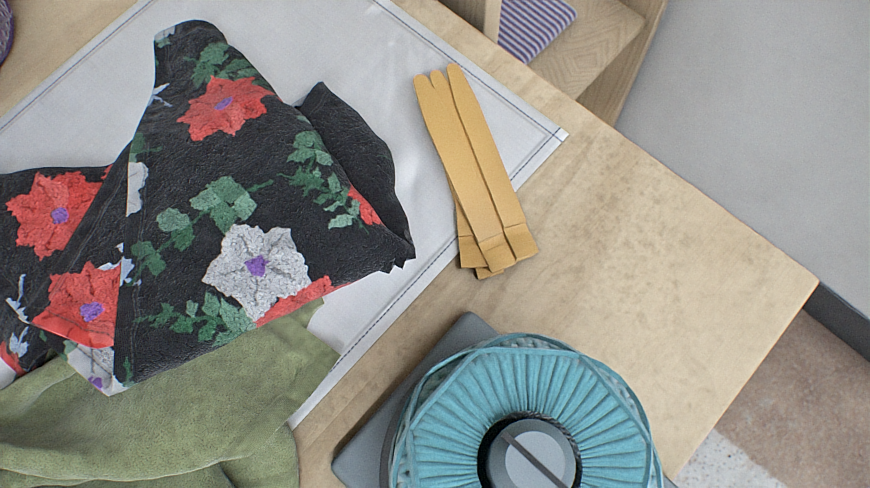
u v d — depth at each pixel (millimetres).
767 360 1127
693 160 1071
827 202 927
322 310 384
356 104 428
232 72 418
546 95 428
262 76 420
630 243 394
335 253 364
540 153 414
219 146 381
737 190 1049
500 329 379
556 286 387
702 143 1025
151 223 367
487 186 396
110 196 383
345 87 432
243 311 351
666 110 1028
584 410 231
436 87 412
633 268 389
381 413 354
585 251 393
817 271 1054
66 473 313
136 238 364
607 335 377
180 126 395
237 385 352
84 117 429
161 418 333
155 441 326
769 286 384
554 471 210
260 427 338
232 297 351
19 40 452
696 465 1076
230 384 351
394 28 446
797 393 1108
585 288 386
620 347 375
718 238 394
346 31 446
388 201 391
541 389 233
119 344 334
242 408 343
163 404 337
